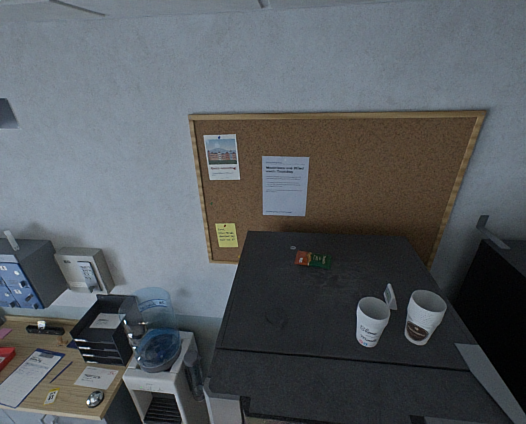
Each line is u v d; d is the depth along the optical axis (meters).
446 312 0.832
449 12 0.909
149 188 1.363
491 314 1.113
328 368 0.692
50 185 1.424
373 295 0.902
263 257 1.103
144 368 1.539
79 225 1.530
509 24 0.907
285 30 0.984
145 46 1.061
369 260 1.066
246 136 1.167
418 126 1.070
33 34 1.089
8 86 1.200
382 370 0.684
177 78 1.103
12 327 1.962
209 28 1.008
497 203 1.196
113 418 1.558
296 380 0.667
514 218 1.220
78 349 1.634
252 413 0.605
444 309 0.677
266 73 1.057
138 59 1.086
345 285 0.947
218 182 1.286
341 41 0.980
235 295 0.921
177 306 1.758
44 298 1.581
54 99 1.203
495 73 0.974
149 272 1.642
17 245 1.519
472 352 0.711
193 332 1.866
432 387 0.645
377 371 0.682
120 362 1.683
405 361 0.698
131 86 1.138
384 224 1.290
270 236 1.240
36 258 1.524
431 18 0.922
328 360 0.711
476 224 1.254
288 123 1.121
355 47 0.984
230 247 1.460
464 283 1.284
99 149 1.293
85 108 1.206
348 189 1.228
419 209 1.234
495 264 1.099
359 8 0.930
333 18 0.951
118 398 1.597
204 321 1.798
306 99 1.085
